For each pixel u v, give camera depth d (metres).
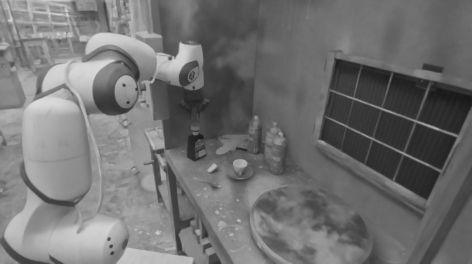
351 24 0.854
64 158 0.466
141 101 1.131
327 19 0.934
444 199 0.146
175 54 1.172
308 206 0.882
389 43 0.758
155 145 1.739
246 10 1.249
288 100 1.218
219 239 0.842
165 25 1.100
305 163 1.200
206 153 1.323
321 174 1.121
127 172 2.555
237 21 1.250
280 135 1.091
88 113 0.538
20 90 4.054
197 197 1.020
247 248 0.811
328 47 0.955
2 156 2.730
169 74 0.869
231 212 0.951
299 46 1.085
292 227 0.795
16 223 0.508
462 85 0.575
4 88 3.768
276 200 0.905
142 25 2.787
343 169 1.008
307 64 1.066
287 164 1.254
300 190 0.958
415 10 0.681
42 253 0.499
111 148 2.961
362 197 0.953
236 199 1.017
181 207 1.880
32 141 0.445
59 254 0.495
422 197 0.740
